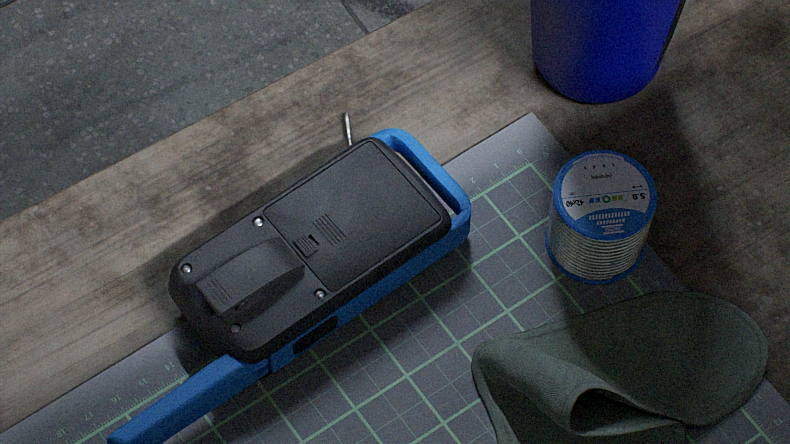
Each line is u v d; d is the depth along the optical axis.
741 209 0.801
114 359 0.763
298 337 0.741
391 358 0.761
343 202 0.764
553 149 0.811
